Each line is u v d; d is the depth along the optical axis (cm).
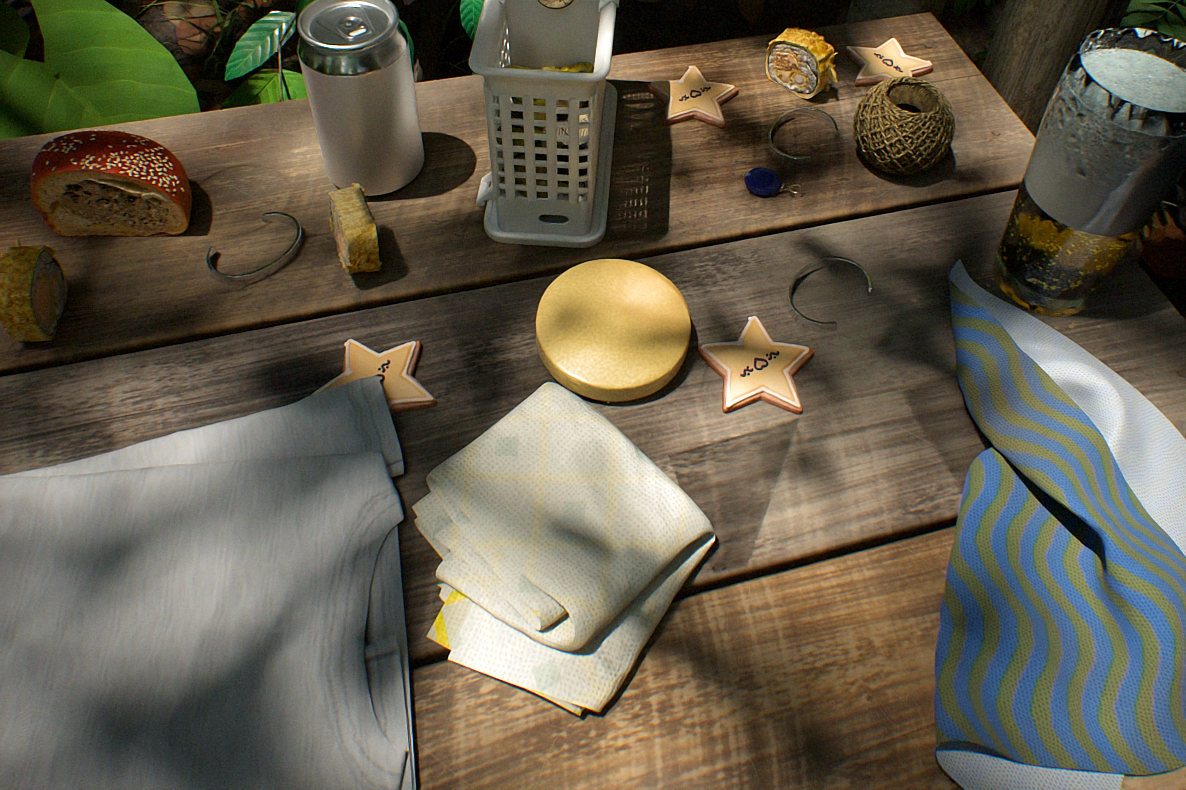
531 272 63.0
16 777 41.0
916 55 80.5
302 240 63.6
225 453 51.9
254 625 45.9
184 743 42.1
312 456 51.8
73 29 98.1
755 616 48.2
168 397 55.4
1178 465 54.8
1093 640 47.7
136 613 46.0
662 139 72.0
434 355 58.1
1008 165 71.6
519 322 60.0
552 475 50.5
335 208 59.7
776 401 56.3
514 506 49.4
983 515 50.8
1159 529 50.9
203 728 42.6
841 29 82.6
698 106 73.7
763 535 51.1
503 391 56.6
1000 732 44.3
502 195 62.3
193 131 70.6
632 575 46.1
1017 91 92.9
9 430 53.6
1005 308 62.0
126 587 46.8
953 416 59.4
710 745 44.1
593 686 44.4
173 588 46.9
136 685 43.8
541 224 63.8
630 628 46.0
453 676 45.7
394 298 61.1
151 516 49.0
